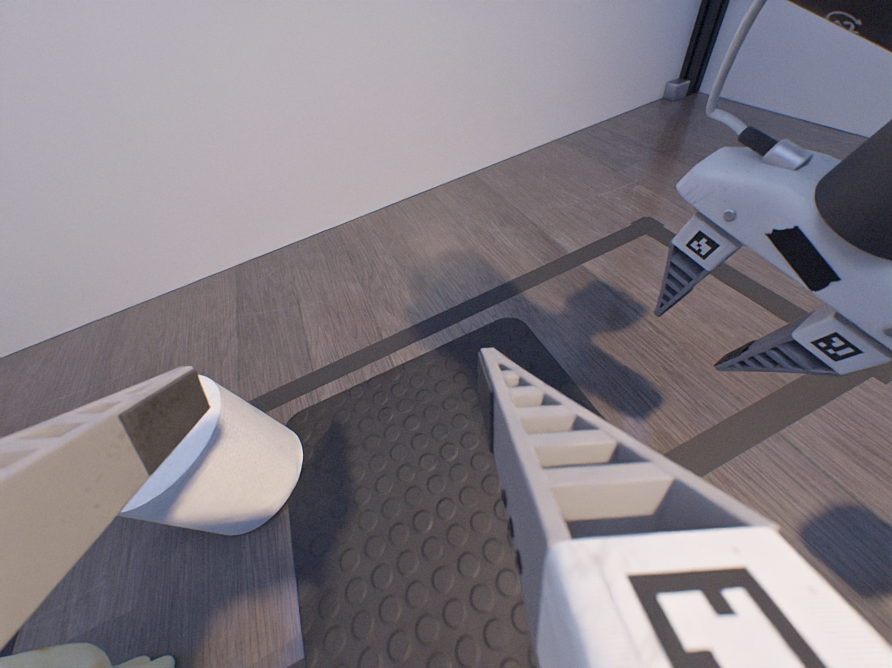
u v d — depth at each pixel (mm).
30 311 482
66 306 496
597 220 471
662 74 633
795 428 272
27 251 436
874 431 261
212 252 526
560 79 562
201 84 397
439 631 229
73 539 67
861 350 158
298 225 551
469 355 363
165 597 273
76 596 285
